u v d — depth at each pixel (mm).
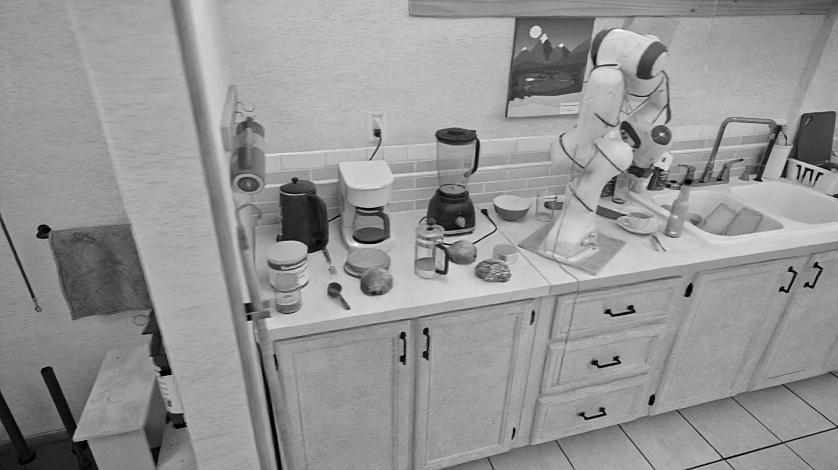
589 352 1788
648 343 1864
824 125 2350
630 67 1366
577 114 2019
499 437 1859
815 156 2372
